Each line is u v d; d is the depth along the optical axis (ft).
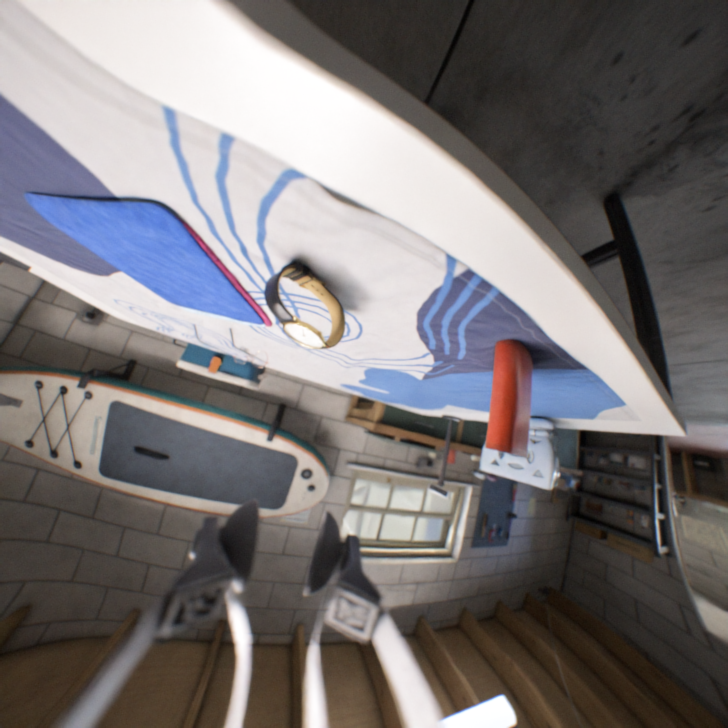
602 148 1.225
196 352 3.345
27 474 3.143
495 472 1.463
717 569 8.430
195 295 0.817
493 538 6.309
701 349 2.619
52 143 0.289
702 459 8.922
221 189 0.343
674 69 0.951
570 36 0.918
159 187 0.355
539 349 0.581
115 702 2.550
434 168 0.243
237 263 0.571
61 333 3.701
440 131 0.233
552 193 1.668
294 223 0.391
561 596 6.473
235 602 0.186
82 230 0.499
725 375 2.998
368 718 2.963
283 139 0.249
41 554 3.017
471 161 0.248
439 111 1.391
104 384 3.242
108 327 4.047
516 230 0.287
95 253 0.630
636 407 0.748
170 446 3.576
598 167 1.332
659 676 4.490
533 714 3.329
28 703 2.493
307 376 2.532
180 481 3.667
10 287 3.186
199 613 0.174
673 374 3.434
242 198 0.356
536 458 1.284
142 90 0.206
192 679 2.923
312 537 4.712
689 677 4.707
